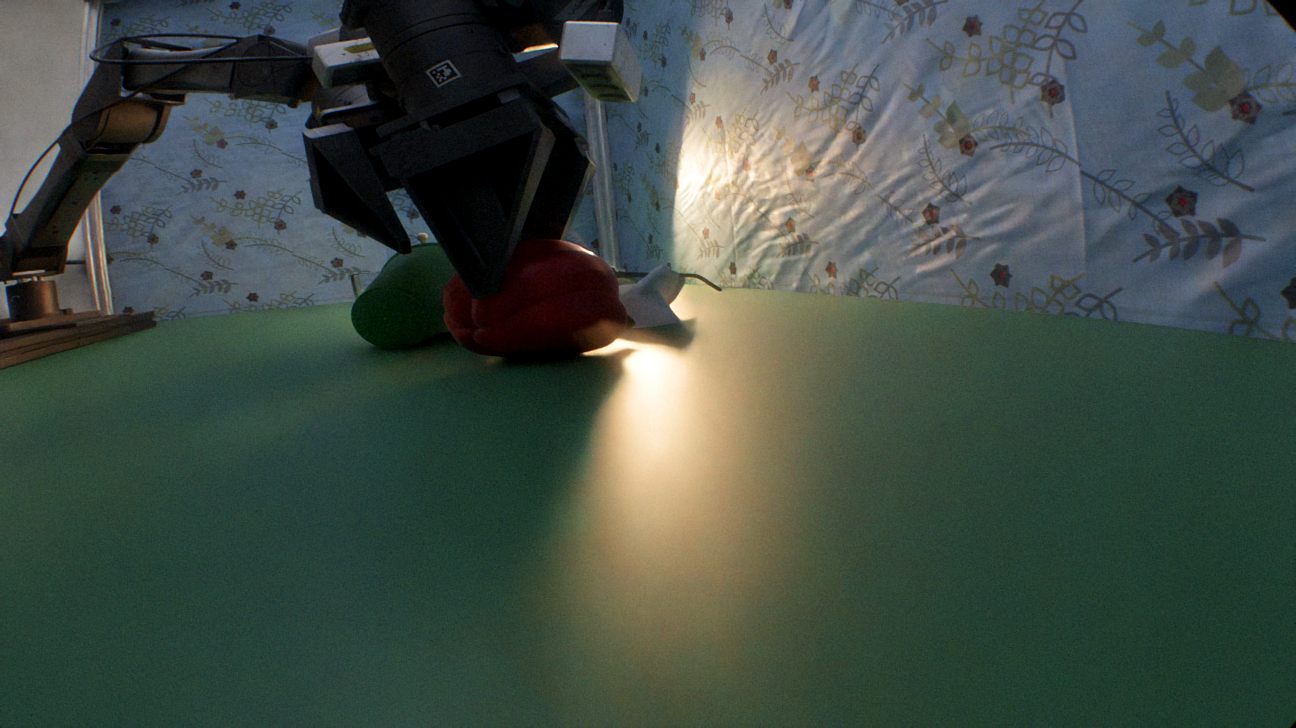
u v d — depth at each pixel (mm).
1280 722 54
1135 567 99
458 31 329
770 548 123
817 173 702
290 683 84
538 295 345
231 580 118
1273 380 214
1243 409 182
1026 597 96
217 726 73
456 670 89
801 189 737
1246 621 76
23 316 725
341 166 394
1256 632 73
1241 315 320
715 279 986
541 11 353
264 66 484
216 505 160
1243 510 112
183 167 1162
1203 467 139
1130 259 387
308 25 1162
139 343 701
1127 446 161
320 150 391
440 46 328
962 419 201
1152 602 87
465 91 332
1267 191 287
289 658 91
